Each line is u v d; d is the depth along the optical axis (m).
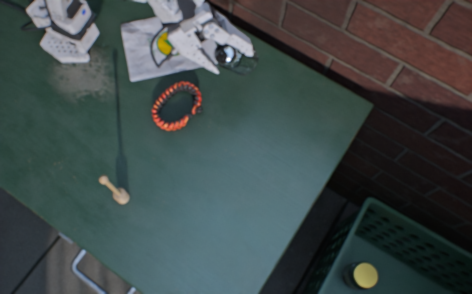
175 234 0.627
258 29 0.795
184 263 0.611
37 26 0.719
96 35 0.713
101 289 0.602
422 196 0.953
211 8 0.521
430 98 0.666
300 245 1.193
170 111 0.703
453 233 1.014
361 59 0.689
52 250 1.179
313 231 1.208
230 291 0.598
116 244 0.620
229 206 0.644
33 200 0.643
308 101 0.713
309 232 1.207
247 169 0.666
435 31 0.553
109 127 0.691
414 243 1.007
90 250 0.616
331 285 1.150
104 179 0.544
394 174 0.947
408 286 1.151
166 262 0.611
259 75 0.731
